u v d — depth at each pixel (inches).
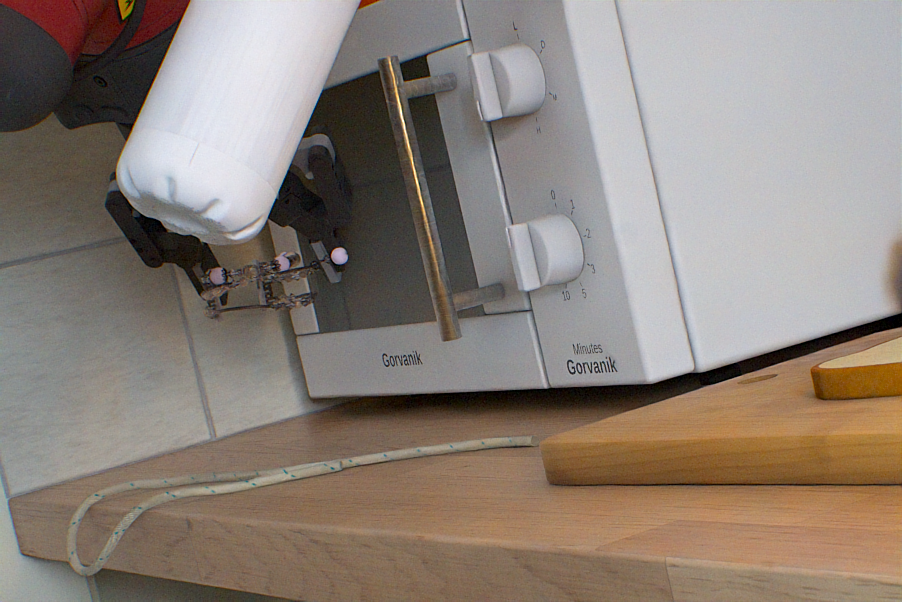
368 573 36.53
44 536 53.13
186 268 48.98
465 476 39.95
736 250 44.23
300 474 45.22
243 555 41.47
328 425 55.42
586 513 32.77
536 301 46.18
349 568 37.18
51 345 55.90
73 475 56.16
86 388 56.37
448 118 47.47
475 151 46.81
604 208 42.92
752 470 31.75
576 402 47.92
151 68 43.02
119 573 56.14
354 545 36.74
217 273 48.41
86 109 44.24
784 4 44.98
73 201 56.26
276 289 59.23
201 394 58.13
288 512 40.51
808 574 25.43
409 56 48.32
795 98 45.09
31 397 55.60
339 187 47.11
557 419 45.56
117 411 56.81
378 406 57.50
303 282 56.41
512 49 43.56
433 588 34.46
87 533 49.94
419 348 51.56
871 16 46.19
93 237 56.53
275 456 50.86
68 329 56.14
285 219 47.55
